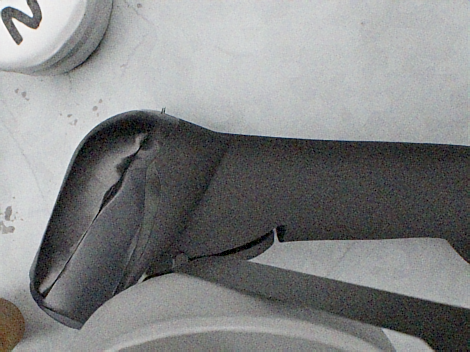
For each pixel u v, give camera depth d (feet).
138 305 0.378
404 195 0.669
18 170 0.899
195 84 0.810
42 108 0.863
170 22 0.793
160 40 0.802
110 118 0.677
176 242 0.737
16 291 0.960
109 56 0.822
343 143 0.693
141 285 0.413
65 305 0.697
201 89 0.810
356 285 0.327
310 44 0.766
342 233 0.710
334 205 0.682
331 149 0.684
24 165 0.894
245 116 0.809
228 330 0.244
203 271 0.396
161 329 0.254
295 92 0.787
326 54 0.766
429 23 0.732
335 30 0.756
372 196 0.673
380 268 0.831
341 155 0.678
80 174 0.659
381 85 0.763
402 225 0.690
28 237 0.928
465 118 0.755
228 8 0.774
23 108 0.869
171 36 0.798
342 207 0.682
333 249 0.837
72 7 0.671
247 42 0.781
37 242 0.927
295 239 0.731
